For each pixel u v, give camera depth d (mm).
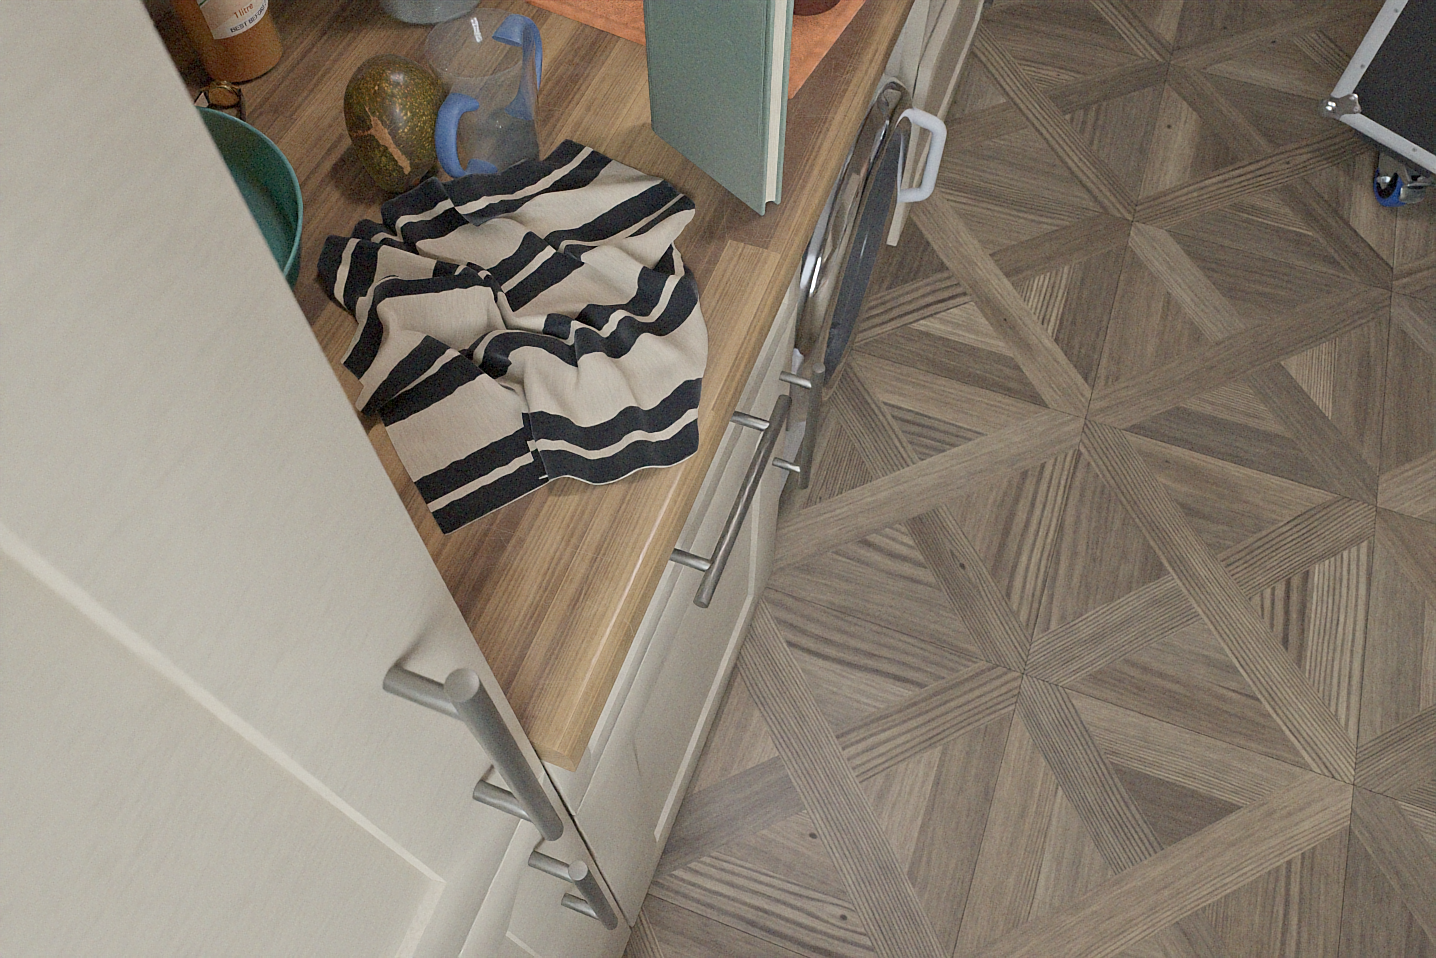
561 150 838
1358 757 1499
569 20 919
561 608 647
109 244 202
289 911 382
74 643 236
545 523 676
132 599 240
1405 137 1869
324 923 415
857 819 1461
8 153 175
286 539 293
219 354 243
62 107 182
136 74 195
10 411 192
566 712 615
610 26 908
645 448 690
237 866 336
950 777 1489
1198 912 1398
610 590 653
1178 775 1488
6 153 175
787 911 1403
